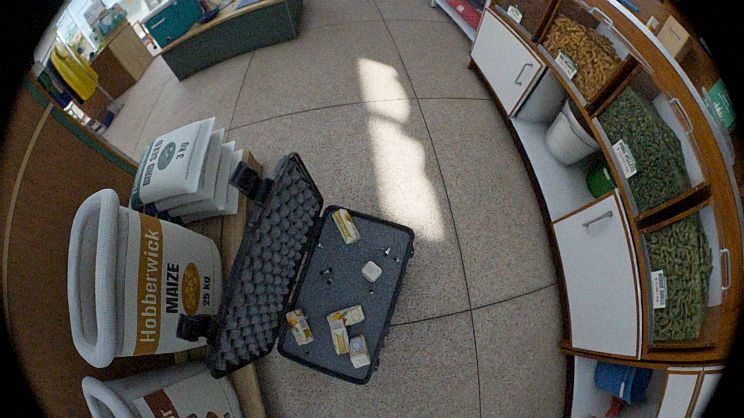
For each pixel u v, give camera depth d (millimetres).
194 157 500
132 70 1226
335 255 682
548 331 704
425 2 1455
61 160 187
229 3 967
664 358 168
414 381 679
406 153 929
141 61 1318
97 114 993
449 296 764
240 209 726
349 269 670
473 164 914
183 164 478
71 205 245
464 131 966
